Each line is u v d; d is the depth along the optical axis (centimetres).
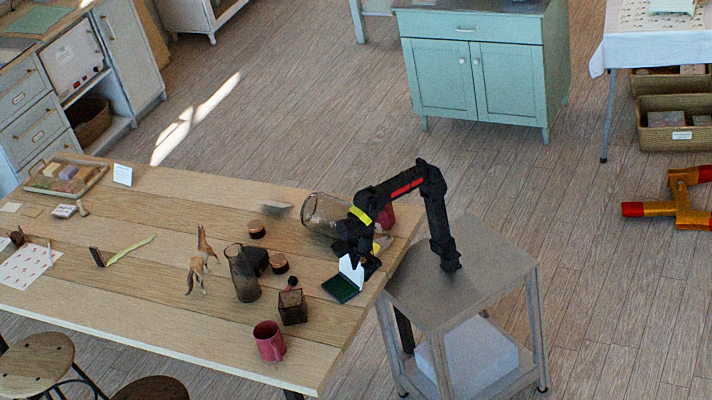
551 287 365.6
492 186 426.1
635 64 384.9
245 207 325.5
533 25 399.5
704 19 373.0
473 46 421.3
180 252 311.6
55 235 334.5
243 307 282.8
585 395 319.8
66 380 351.5
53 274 315.6
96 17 490.9
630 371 324.4
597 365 329.4
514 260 287.5
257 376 259.4
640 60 382.9
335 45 573.2
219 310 283.8
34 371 319.4
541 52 406.8
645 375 321.7
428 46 433.2
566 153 435.6
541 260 379.3
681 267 360.6
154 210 335.2
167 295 294.6
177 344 275.1
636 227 384.3
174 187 345.0
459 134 466.2
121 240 324.0
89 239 328.3
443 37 425.7
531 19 398.0
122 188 351.6
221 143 504.5
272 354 259.8
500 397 309.3
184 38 625.6
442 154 454.8
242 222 318.7
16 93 449.2
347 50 564.6
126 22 512.9
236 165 483.4
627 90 468.8
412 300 281.9
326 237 302.8
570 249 381.3
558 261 376.9
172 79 579.1
